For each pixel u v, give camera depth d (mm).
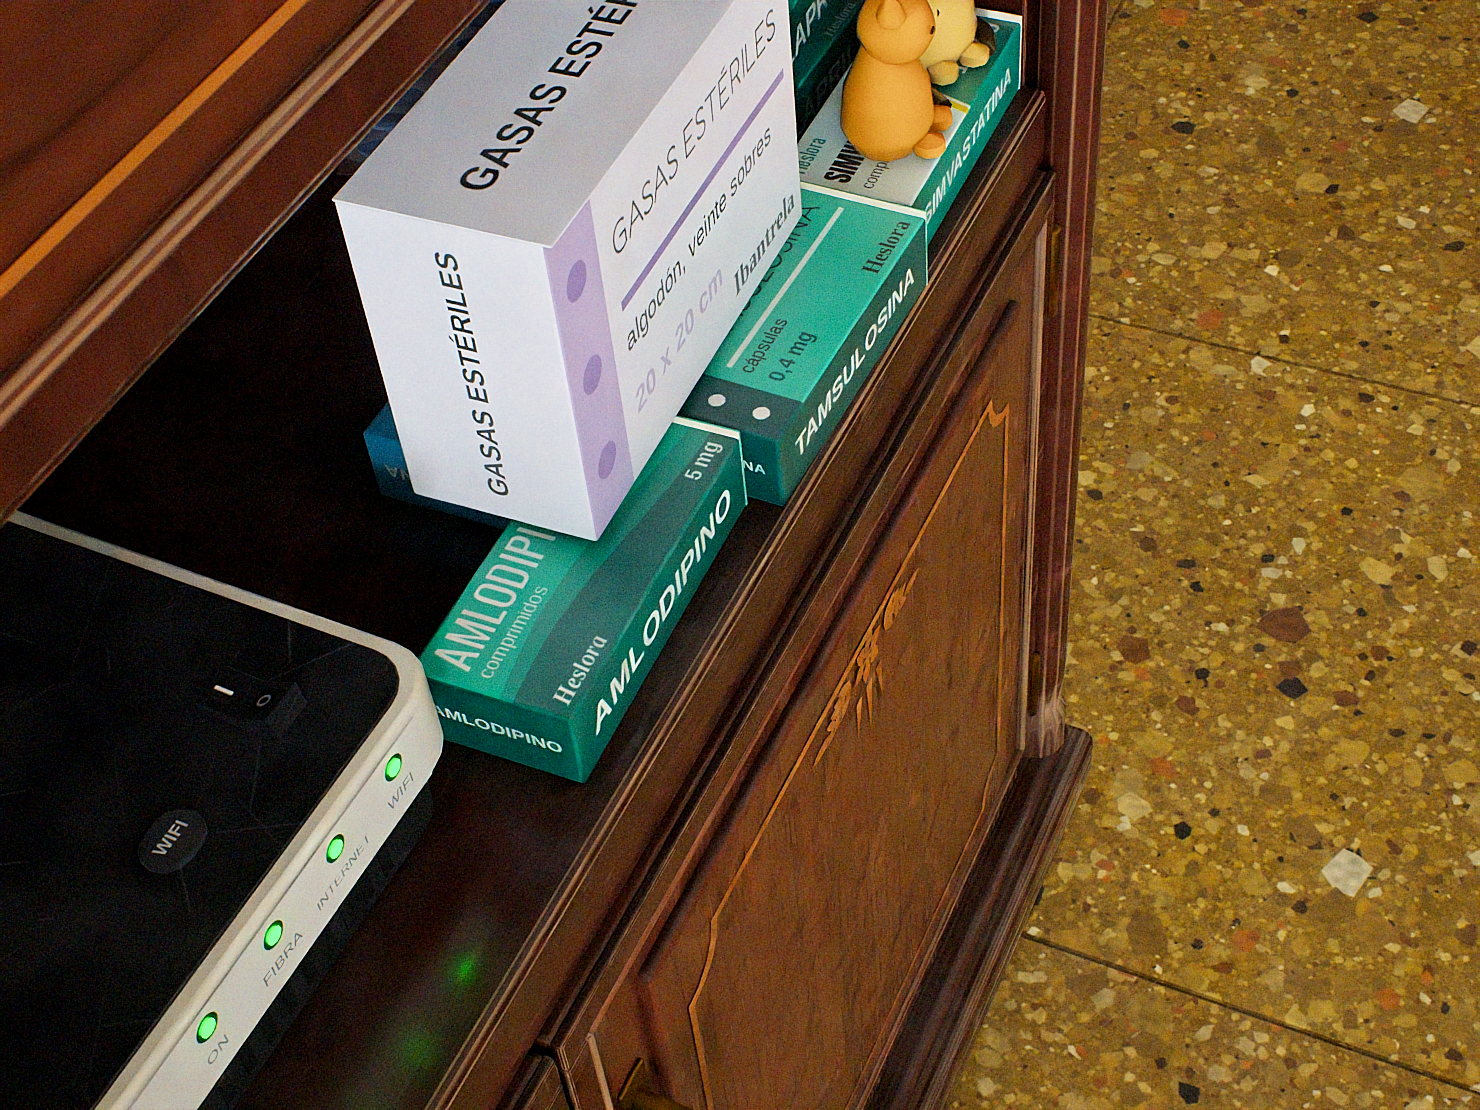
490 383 431
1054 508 740
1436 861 901
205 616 422
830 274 518
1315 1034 848
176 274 244
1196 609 1008
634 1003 475
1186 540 1040
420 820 430
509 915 422
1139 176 1244
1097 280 1181
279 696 399
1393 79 1292
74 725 405
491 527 498
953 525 615
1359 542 1031
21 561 437
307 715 402
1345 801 926
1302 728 955
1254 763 943
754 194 496
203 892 376
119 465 522
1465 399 1094
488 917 422
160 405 536
